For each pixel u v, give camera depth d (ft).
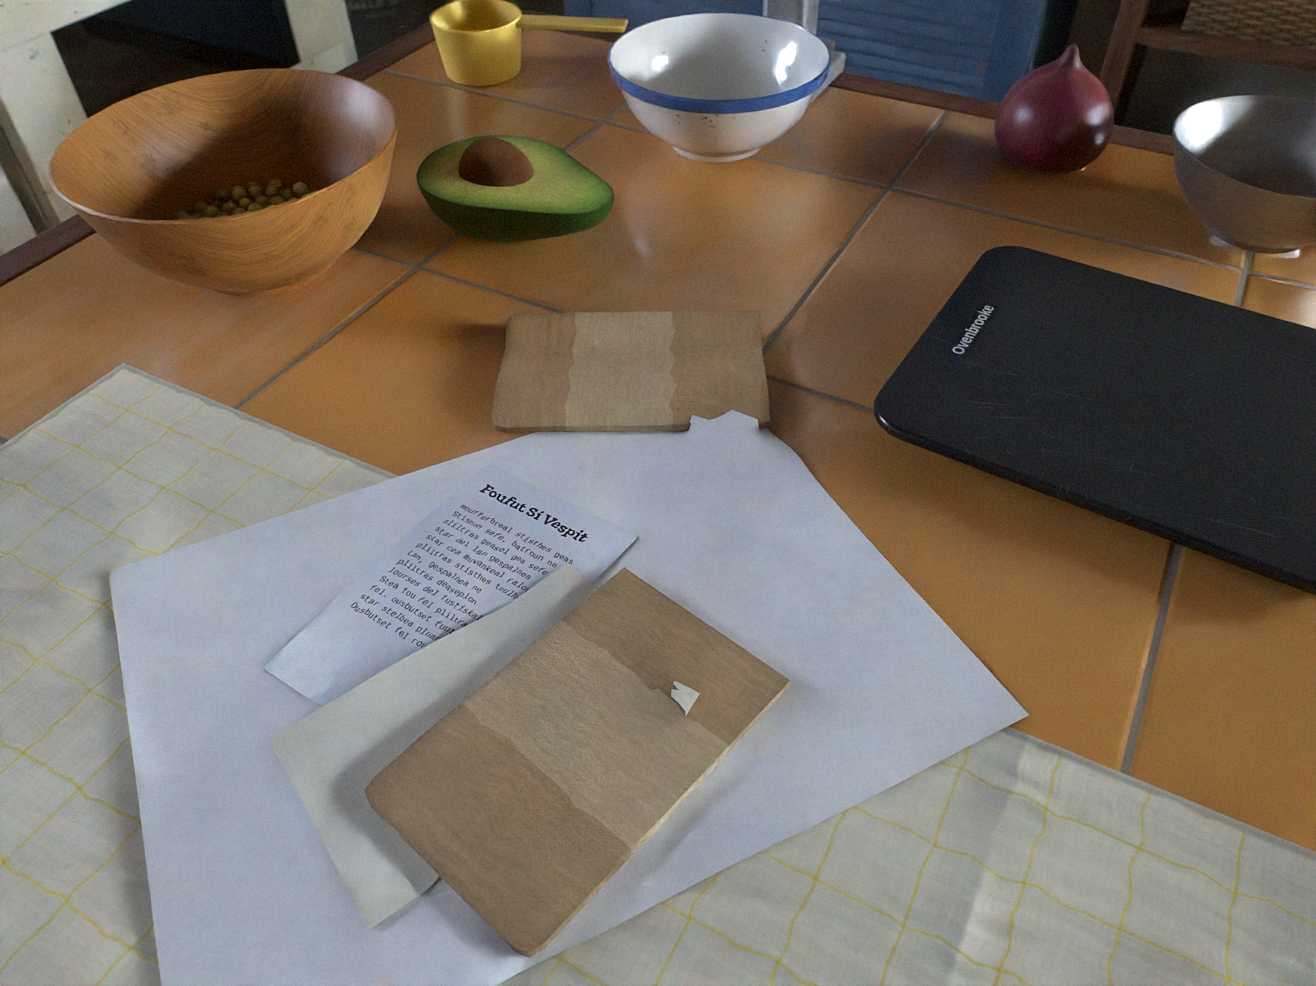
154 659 1.205
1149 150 2.102
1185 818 1.050
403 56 2.498
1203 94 6.926
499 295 1.750
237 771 1.099
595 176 1.799
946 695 1.157
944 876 1.009
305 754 1.111
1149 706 1.149
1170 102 7.055
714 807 1.063
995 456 1.360
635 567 1.300
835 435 1.482
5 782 1.096
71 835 1.051
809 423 1.502
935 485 1.406
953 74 6.240
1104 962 0.949
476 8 2.409
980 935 0.968
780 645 1.210
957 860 1.021
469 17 2.418
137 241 1.539
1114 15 6.881
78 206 1.525
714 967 0.950
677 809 1.062
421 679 1.175
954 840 1.036
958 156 2.089
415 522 1.361
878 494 1.395
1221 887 0.998
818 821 1.050
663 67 2.189
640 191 2.002
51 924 0.986
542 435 1.487
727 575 1.290
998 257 1.708
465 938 0.970
